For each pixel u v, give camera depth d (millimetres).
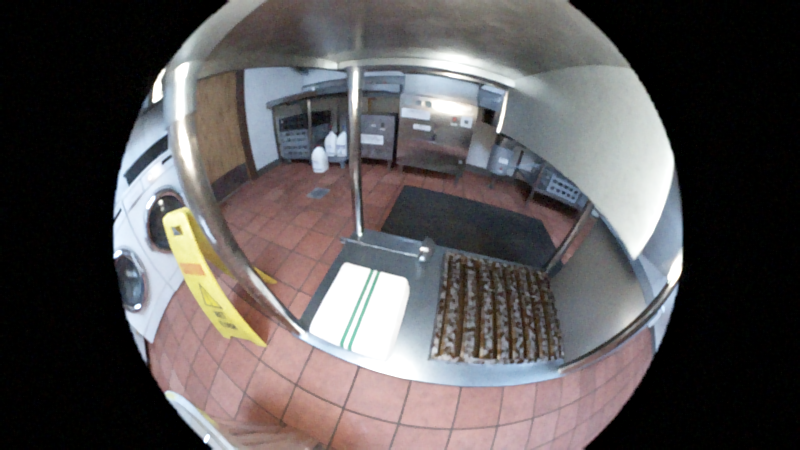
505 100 337
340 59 298
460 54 215
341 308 410
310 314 460
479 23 84
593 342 247
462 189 1721
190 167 87
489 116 1270
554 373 290
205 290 340
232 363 386
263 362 460
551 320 415
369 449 270
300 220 1169
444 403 438
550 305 462
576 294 442
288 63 192
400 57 298
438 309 480
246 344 488
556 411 251
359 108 433
